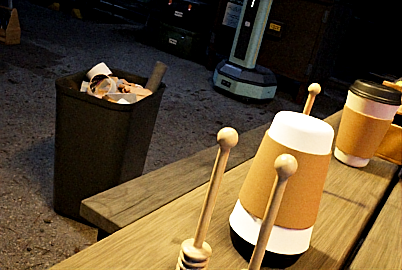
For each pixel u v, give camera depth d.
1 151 1.898
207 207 0.264
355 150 0.544
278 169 0.229
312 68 3.832
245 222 0.318
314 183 0.302
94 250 0.292
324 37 3.777
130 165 1.556
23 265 1.298
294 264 0.330
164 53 4.680
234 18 4.122
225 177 0.443
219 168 0.255
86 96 1.347
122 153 1.439
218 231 0.348
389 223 0.431
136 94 1.523
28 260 1.322
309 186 0.301
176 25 4.638
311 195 0.304
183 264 0.278
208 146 2.504
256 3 3.375
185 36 4.595
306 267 0.330
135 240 0.313
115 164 1.440
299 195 0.300
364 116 0.524
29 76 2.927
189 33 4.558
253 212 0.311
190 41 4.578
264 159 0.308
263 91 3.547
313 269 0.330
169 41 4.721
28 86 2.750
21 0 5.762
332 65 4.373
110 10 6.640
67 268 0.271
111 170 1.444
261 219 0.309
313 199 0.306
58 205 1.549
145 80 1.688
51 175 1.813
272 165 0.302
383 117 0.521
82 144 1.422
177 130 2.630
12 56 3.280
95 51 4.040
